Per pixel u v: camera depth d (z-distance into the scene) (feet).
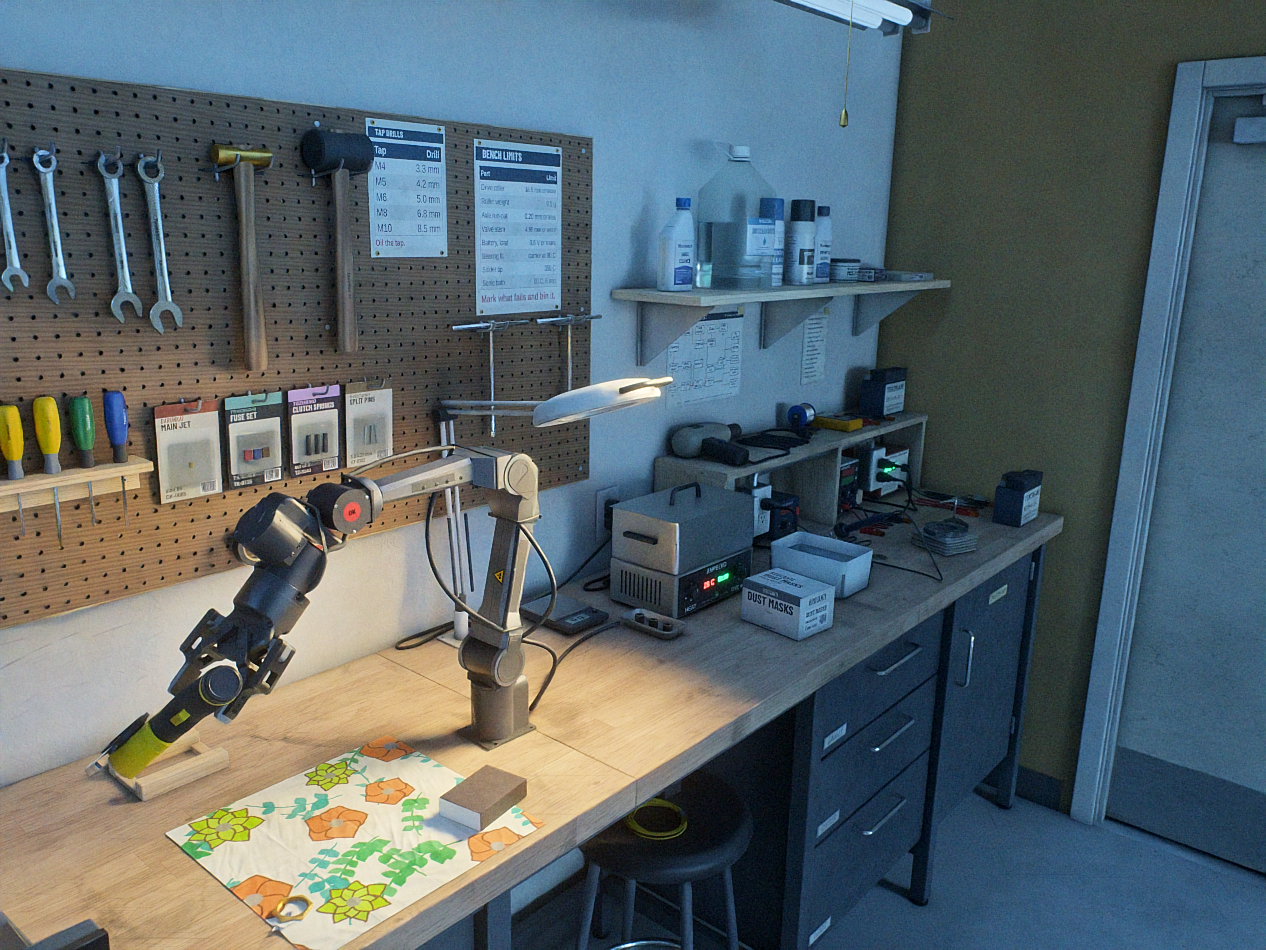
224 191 4.627
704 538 6.442
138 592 4.645
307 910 3.628
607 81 6.507
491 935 4.141
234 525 4.955
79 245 4.196
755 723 5.333
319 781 4.489
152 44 4.352
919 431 9.641
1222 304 8.178
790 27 7.959
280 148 4.808
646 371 7.328
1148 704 9.092
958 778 8.551
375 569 5.761
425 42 5.405
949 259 9.424
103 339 4.334
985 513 9.026
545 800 4.389
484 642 4.820
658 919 7.313
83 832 4.088
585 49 6.310
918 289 8.767
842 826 6.860
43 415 4.075
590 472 7.047
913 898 8.261
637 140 6.823
